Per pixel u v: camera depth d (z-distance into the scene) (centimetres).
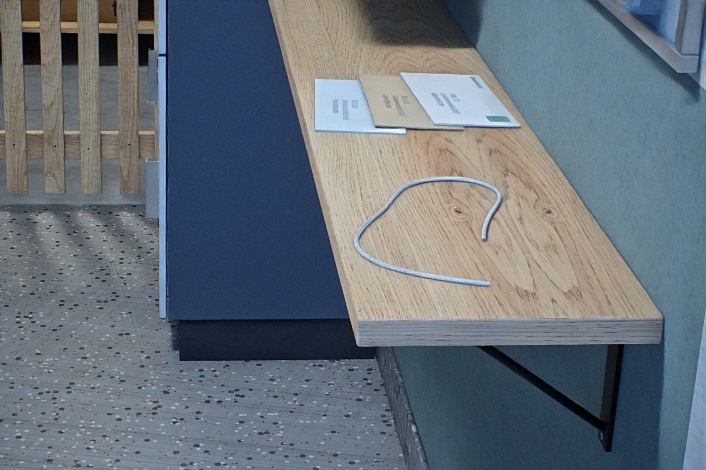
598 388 160.6
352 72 209.3
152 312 342.8
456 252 150.7
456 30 233.7
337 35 227.7
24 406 299.8
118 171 428.1
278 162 305.8
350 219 157.8
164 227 308.6
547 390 153.4
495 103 197.3
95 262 367.7
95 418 296.7
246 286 315.2
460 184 169.2
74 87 501.6
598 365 160.6
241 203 308.2
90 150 397.9
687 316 132.9
